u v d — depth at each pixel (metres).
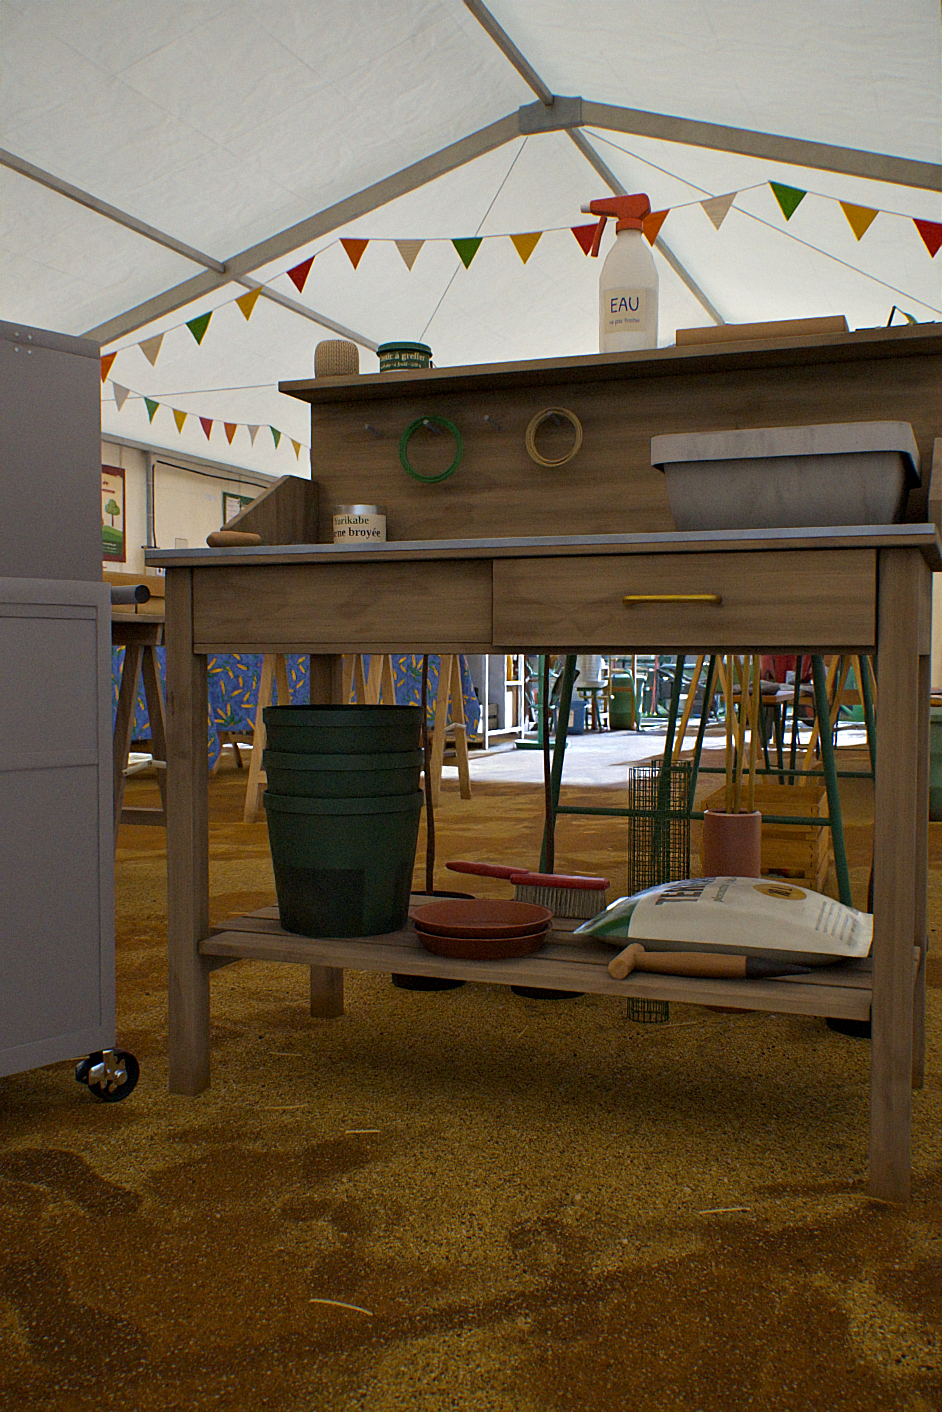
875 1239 1.432
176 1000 1.897
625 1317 1.262
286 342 8.948
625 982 1.658
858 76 5.375
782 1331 1.237
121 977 2.592
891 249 7.665
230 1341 1.217
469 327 9.655
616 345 2.009
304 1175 1.606
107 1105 1.854
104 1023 1.850
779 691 6.584
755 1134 1.746
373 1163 1.644
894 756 1.514
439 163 6.968
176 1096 1.893
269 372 9.369
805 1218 1.485
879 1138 1.537
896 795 1.514
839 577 1.516
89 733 1.821
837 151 6.212
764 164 6.851
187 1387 1.140
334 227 7.251
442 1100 1.878
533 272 8.981
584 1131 1.756
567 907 2.079
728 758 2.408
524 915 1.919
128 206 6.649
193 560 1.834
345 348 2.204
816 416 1.994
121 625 3.578
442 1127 1.770
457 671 5.662
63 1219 1.479
